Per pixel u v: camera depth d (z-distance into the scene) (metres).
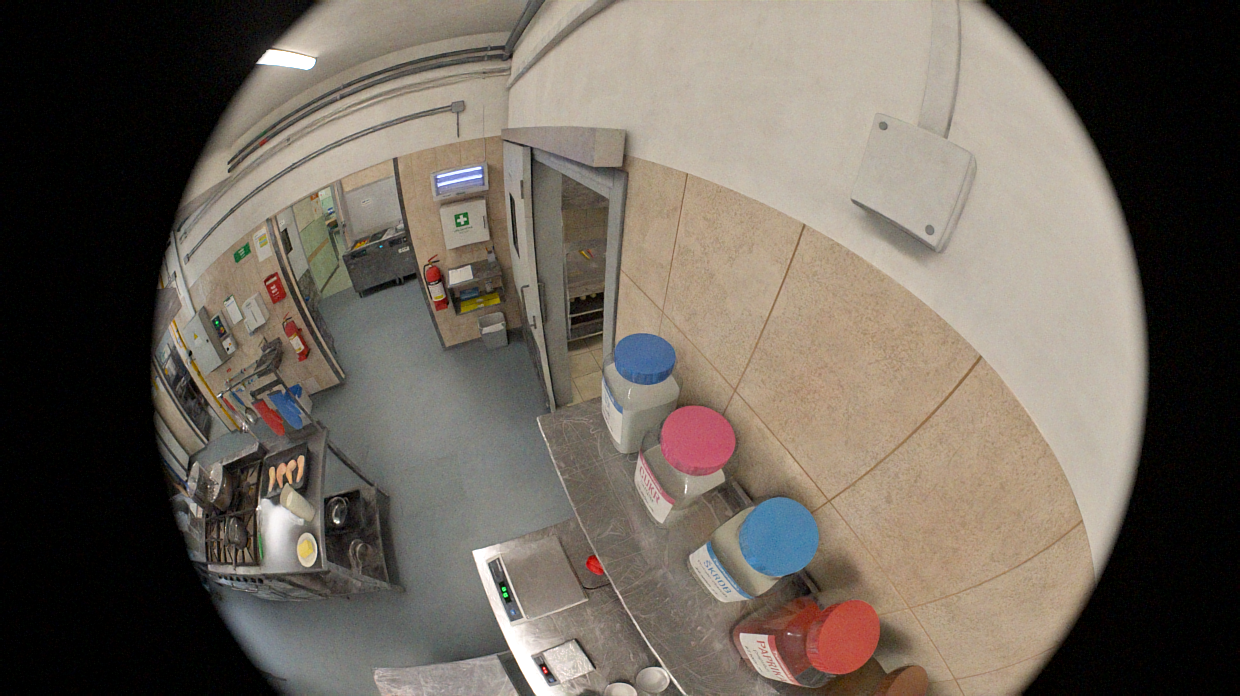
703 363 0.505
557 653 0.721
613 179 0.563
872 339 0.240
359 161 1.246
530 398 2.642
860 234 0.221
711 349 0.475
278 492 0.671
